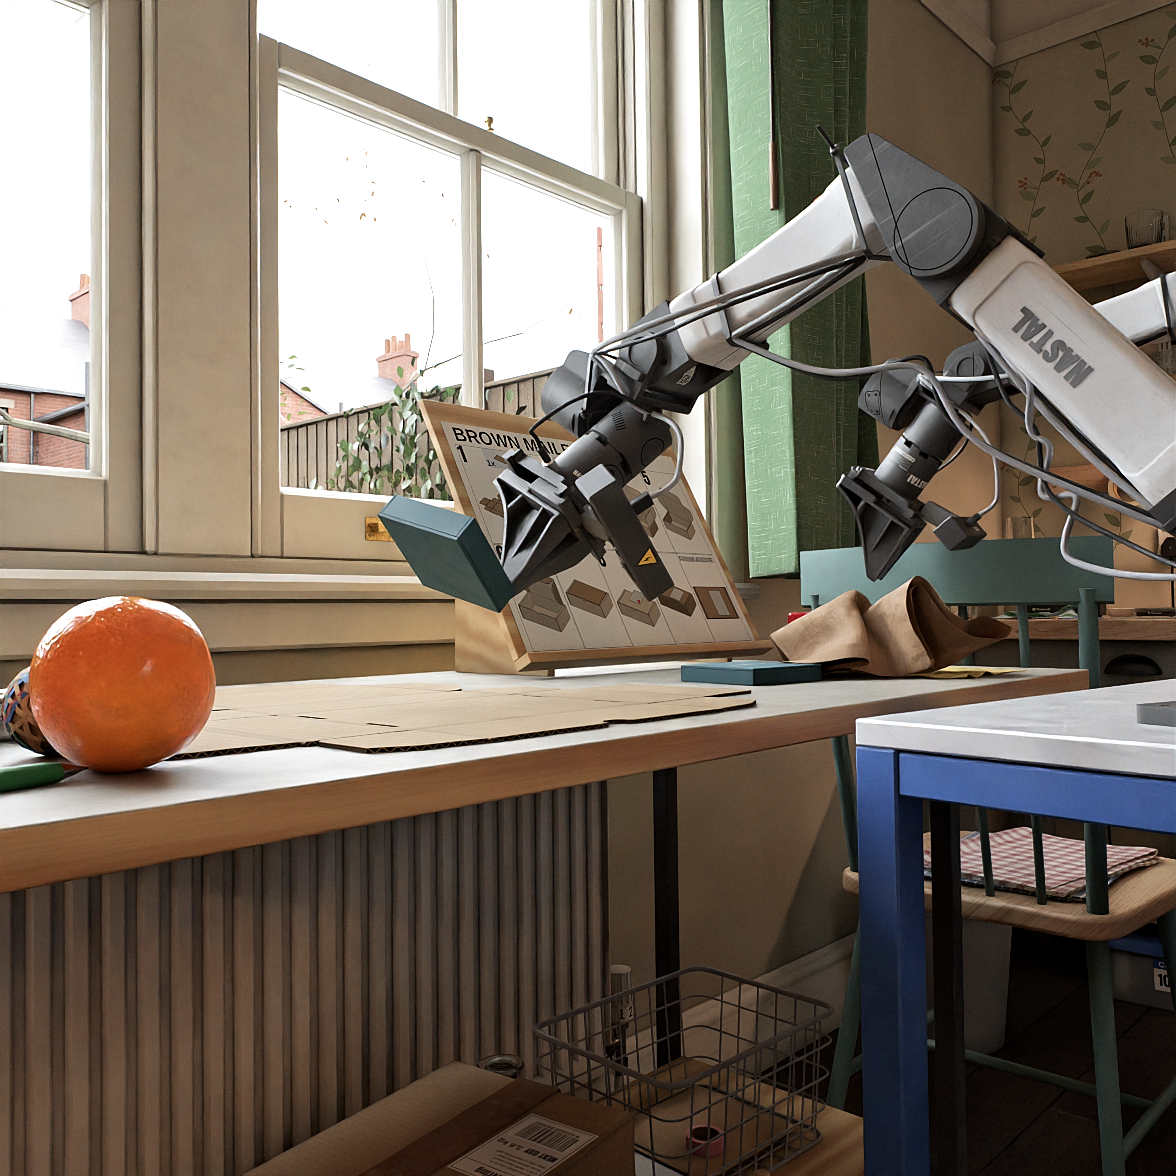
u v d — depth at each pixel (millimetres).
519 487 898
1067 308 670
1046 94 2749
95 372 1195
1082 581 1239
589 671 1224
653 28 1903
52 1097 955
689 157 1886
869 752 623
